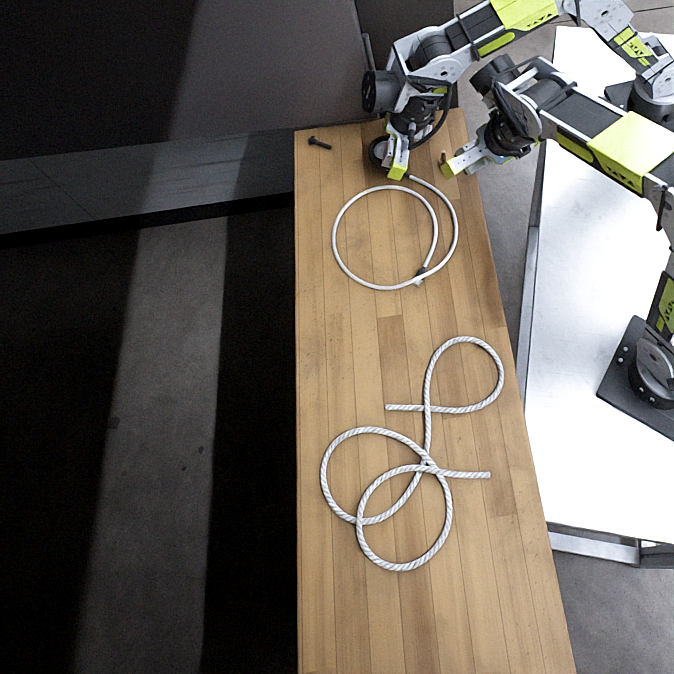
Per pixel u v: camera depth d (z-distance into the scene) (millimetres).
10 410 1938
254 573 1669
